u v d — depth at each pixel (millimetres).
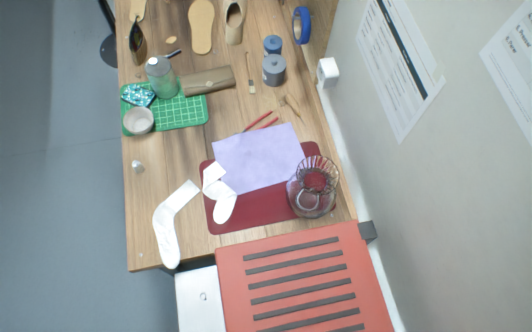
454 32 531
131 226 1126
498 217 510
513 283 508
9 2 2704
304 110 1316
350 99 985
